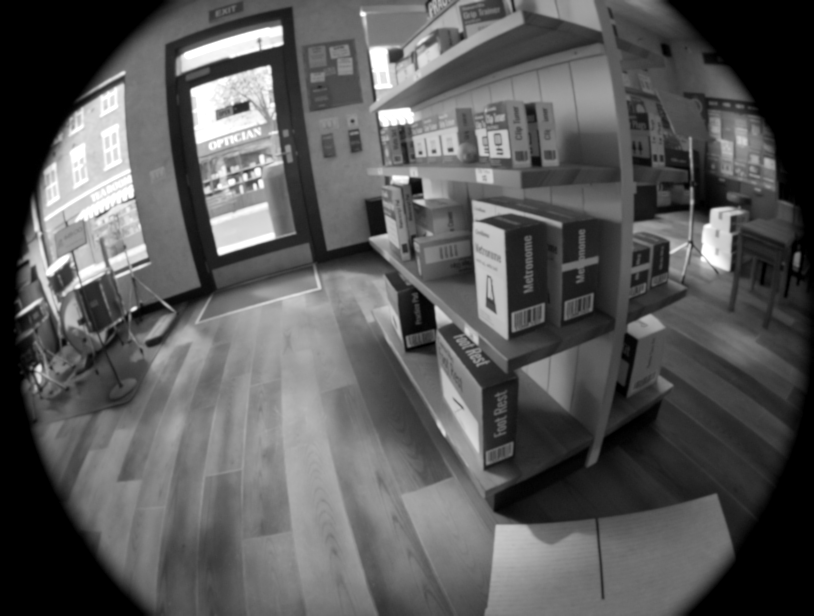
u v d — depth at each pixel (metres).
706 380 1.061
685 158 3.498
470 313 0.804
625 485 0.795
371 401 1.332
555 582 0.597
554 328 0.694
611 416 0.884
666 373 1.168
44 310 1.562
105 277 1.709
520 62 0.674
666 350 1.297
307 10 2.219
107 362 1.914
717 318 1.422
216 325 2.221
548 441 0.858
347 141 2.865
